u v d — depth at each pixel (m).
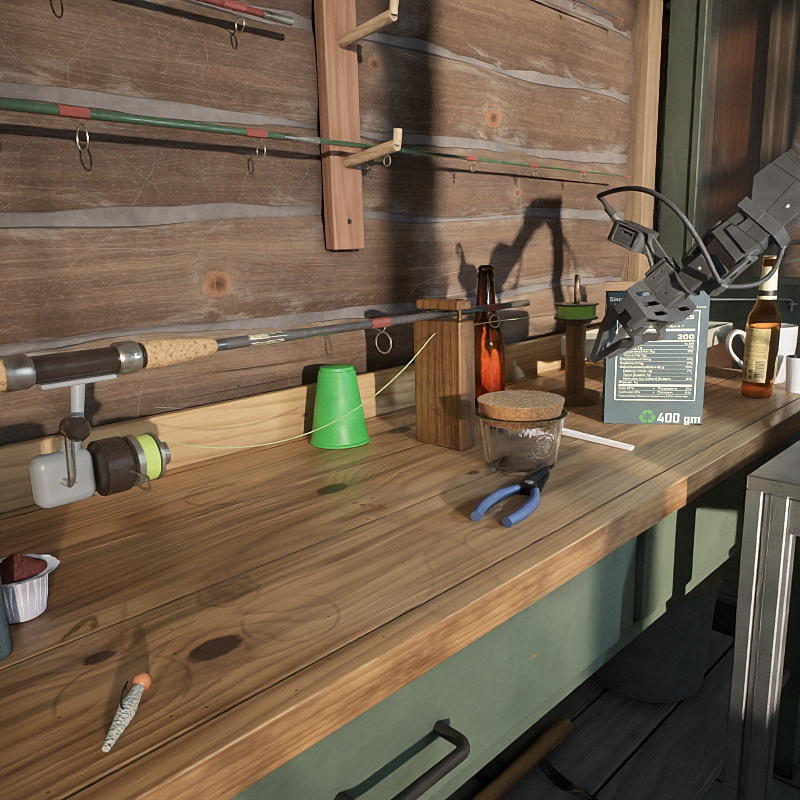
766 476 0.721
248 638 0.501
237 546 0.657
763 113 2.257
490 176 1.309
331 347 1.094
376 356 1.163
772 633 0.738
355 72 1.024
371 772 0.502
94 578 0.601
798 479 0.709
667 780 1.113
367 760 0.497
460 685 0.565
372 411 1.128
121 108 0.830
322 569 0.604
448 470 0.856
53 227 0.796
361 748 0.491
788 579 0.743
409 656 0.496
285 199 1.004
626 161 1.671
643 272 1.709
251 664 0.470
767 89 2.237
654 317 0.824
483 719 0.596
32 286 0.782
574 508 0.723
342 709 0.455
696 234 0.790
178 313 0.915
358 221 1.065
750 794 0.786
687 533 0.862
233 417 0.946
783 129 2.257
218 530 0.695
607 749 1.184
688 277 0.837
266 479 0.844
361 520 0.709
